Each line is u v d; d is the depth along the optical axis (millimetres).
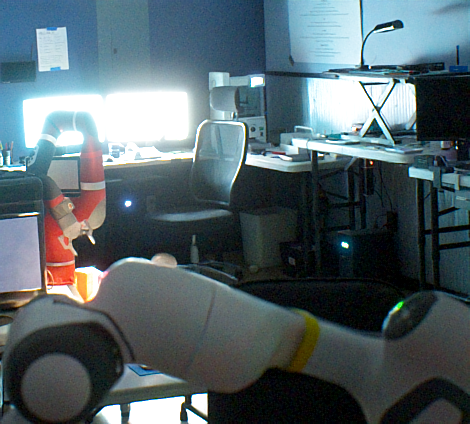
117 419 5725
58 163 5802
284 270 8622
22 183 5100
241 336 1360
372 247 7918
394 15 8032
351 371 1499
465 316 1382
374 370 1462
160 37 9241
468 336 1370
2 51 8809
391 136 7336
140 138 8994
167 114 8966
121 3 9116
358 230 8029
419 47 7814
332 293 3305
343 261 7976
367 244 7904
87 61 9041
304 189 8126
